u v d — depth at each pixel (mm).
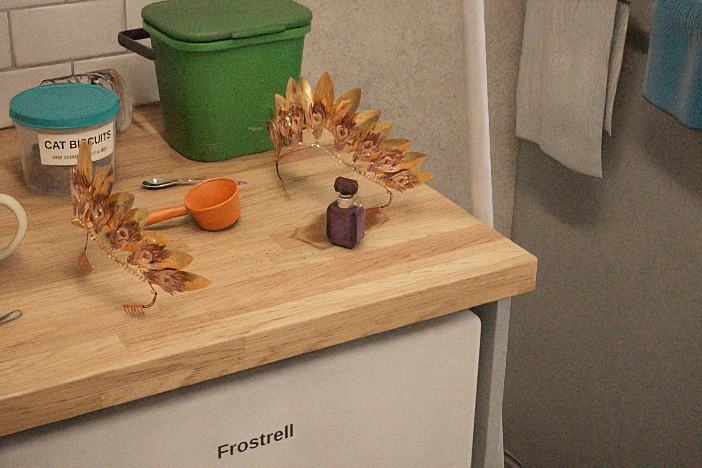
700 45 1588
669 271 1845
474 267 1325
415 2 1898
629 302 1938
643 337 1926
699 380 1836
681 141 1768
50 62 1645
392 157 1396
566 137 1866
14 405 1098
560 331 2111
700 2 1596
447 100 2001
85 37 1654
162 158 1572
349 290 1274
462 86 2005
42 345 1167
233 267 1314
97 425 1179
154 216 1373
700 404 1844
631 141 1860
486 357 1443
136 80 1714
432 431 1400
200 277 1191
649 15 1774
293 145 1619
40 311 1224
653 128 1813
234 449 1268
